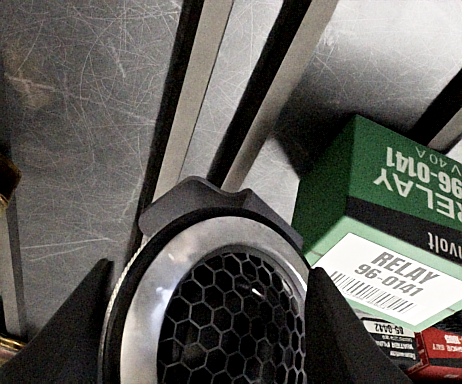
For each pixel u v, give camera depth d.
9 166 0.210
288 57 0.179
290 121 0.217
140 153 0.231
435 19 0.179
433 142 0.216
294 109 0.212
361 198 0.185
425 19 0.179
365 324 2.437
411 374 2.545
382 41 0.186
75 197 0.256
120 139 0.224
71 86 0.199
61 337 0.082
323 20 0.167
